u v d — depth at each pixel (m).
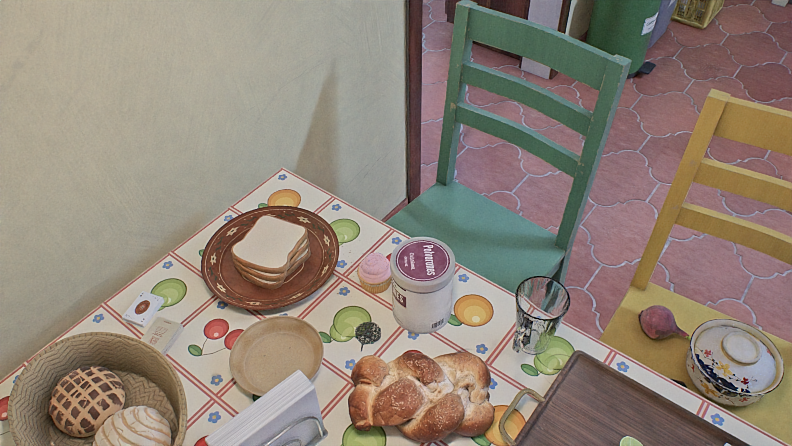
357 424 0.890
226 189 1.460
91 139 1.117
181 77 1.216
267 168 1.546
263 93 1.419
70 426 0.894
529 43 1.345
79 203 1.155
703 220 1.279
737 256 2.106
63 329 1.253
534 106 1.415
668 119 2.630
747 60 2.931
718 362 1.199
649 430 0.899
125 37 1.082
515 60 2.965
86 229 1.193
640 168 2.422
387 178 2.056
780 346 1.337
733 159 2.447
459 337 1.025
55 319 1.226
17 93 0.974
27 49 0.957
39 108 1.014
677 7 3.143
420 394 0.887
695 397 0.941
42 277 1.160
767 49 2.995
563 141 2.544
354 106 1.727
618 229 2.204
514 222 1.608
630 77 2.835
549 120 2.642
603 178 2.387
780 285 2.018
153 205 1.303
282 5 1.346
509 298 1.077
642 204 2.287
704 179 1.230
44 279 1.165
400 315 1.020
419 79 1.910
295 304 1.078
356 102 1.726
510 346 1.011
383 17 1.653
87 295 1.265
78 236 1.185
